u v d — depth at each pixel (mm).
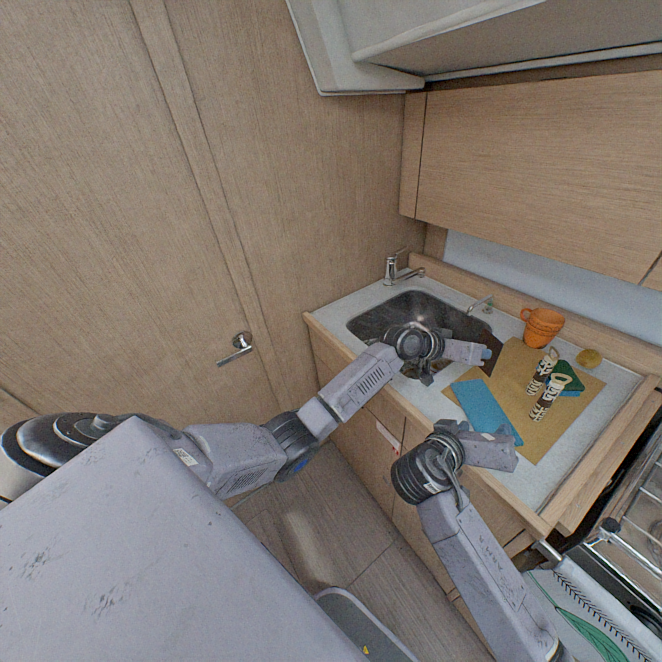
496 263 982
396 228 1062
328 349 971
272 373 1056
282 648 83
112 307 657
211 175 631
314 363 1181
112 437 143
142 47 488
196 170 611
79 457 137
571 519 501
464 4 401
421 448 414
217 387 952
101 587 98
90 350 675
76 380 691
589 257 619
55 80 453
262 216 750
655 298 688
